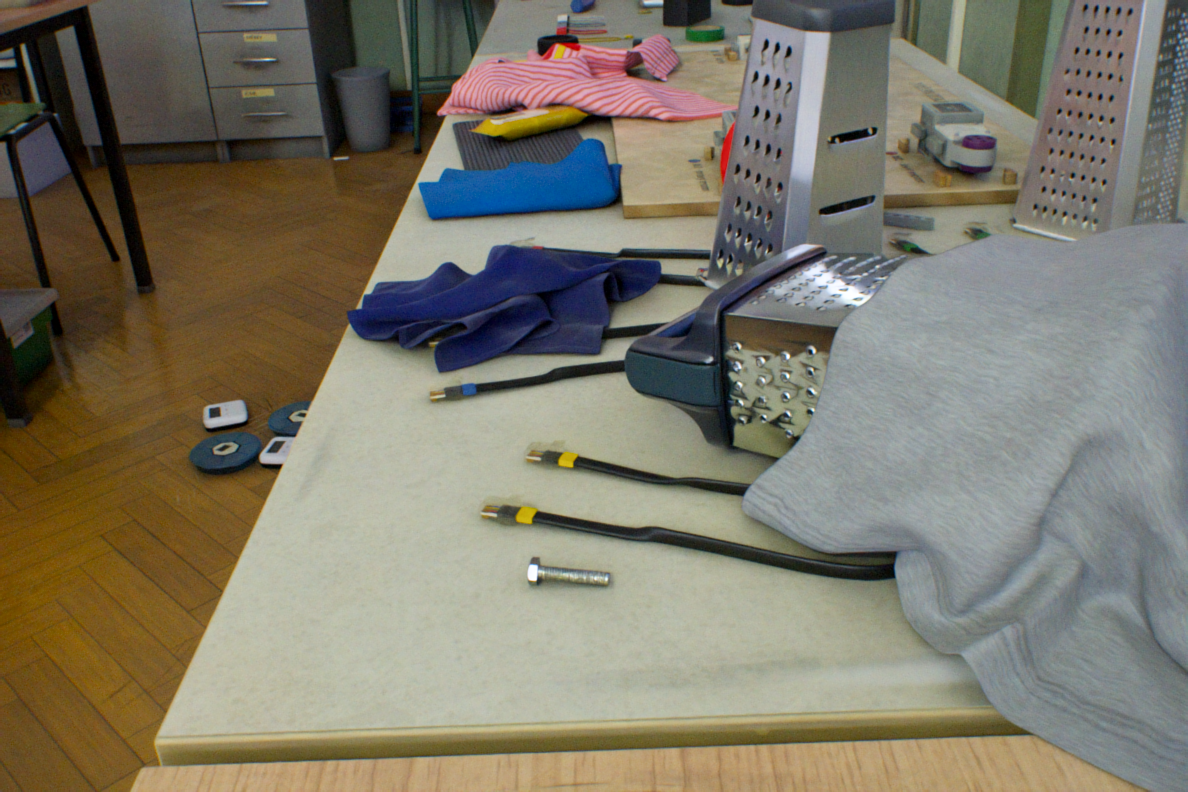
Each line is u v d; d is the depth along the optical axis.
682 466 0.509
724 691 0.374
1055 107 0.743
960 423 0.397
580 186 0.857
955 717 0.363
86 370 2.356
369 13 4.314
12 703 1.430
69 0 2.321
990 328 0.399
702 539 0.445
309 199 3.449
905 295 0.430
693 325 0.489
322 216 3.283
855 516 0.411
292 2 3.632
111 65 3.719
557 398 0.575
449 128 1.133
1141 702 0.355
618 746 0.367
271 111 3.797
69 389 2.274
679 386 0.501
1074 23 0.718
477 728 0.364
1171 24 0.689
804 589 0.423
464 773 0.346
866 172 0.633
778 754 0.348
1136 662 0.367
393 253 0.791
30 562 1.717
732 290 0.491
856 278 0.483
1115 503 0.365
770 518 0.447
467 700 0.375
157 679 1.462
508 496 0.491
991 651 0.360
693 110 1.094
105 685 1.455
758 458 0.512
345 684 0.384
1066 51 0.727
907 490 0.397
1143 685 0.359
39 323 2.326
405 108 4.172
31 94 4.186
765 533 0.457
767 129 0.621
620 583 0.431
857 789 0.334
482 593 0.428
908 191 0.838
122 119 3.803
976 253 0.449
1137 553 0.375
